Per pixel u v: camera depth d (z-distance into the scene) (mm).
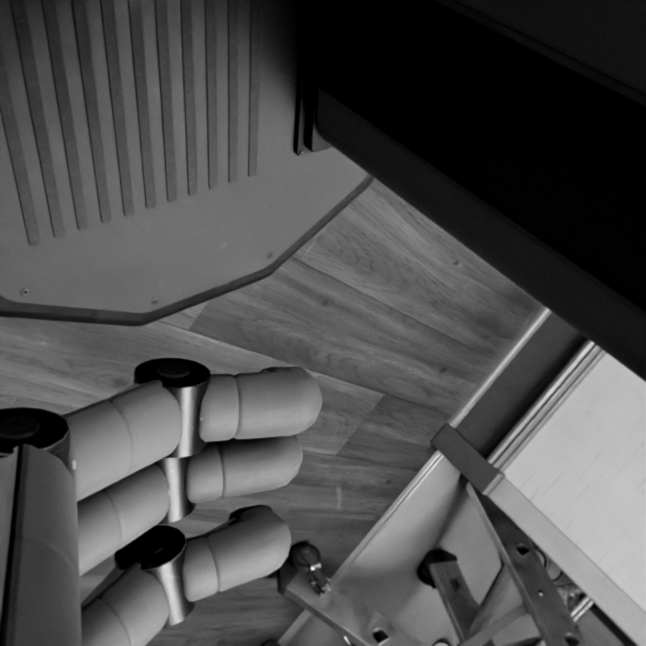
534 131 539
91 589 1517
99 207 693
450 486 2276
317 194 846
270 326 1356
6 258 670
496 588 2094
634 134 476
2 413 121
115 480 128
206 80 680
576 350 1868
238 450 157
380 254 1416
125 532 141
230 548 156
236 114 719
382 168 695
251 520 160
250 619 2023
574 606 3205
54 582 87
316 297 1382
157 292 795
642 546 1709
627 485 1755
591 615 4150
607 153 496
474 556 2808
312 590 1867
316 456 1718
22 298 704
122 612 141
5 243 661
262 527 160
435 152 629
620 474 1769
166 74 653
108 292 758
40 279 703
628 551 1723
